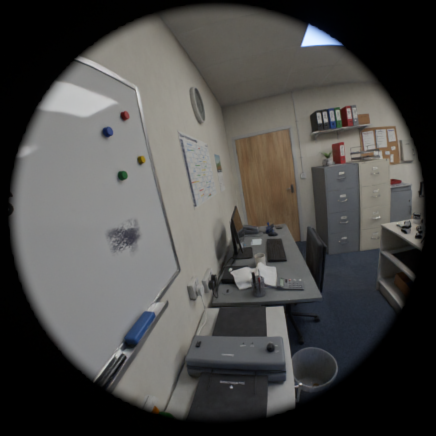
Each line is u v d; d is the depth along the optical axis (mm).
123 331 455
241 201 3375
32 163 291
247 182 3284
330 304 1753
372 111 2565
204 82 1987
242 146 3151
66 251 346
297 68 2014
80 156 406
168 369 625
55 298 303
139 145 652
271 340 660
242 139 3123
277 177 3159
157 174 773
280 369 566
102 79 485
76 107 397
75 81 388
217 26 1171
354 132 2718
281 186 3182
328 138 2833
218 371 618
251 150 3137
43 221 307
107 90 507
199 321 978
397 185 2415
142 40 739
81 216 394
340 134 2776
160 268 681
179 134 1066
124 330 459
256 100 2919
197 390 555
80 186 400
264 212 3354
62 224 346
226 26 1184
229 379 580
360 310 1562
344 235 2558
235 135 3128
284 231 2041
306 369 1099
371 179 2298
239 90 2479
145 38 766
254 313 883
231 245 1944
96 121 461
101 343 380
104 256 443
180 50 1279
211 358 632
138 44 705
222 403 496
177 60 1188
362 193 2369
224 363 609
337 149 2609
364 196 2372
